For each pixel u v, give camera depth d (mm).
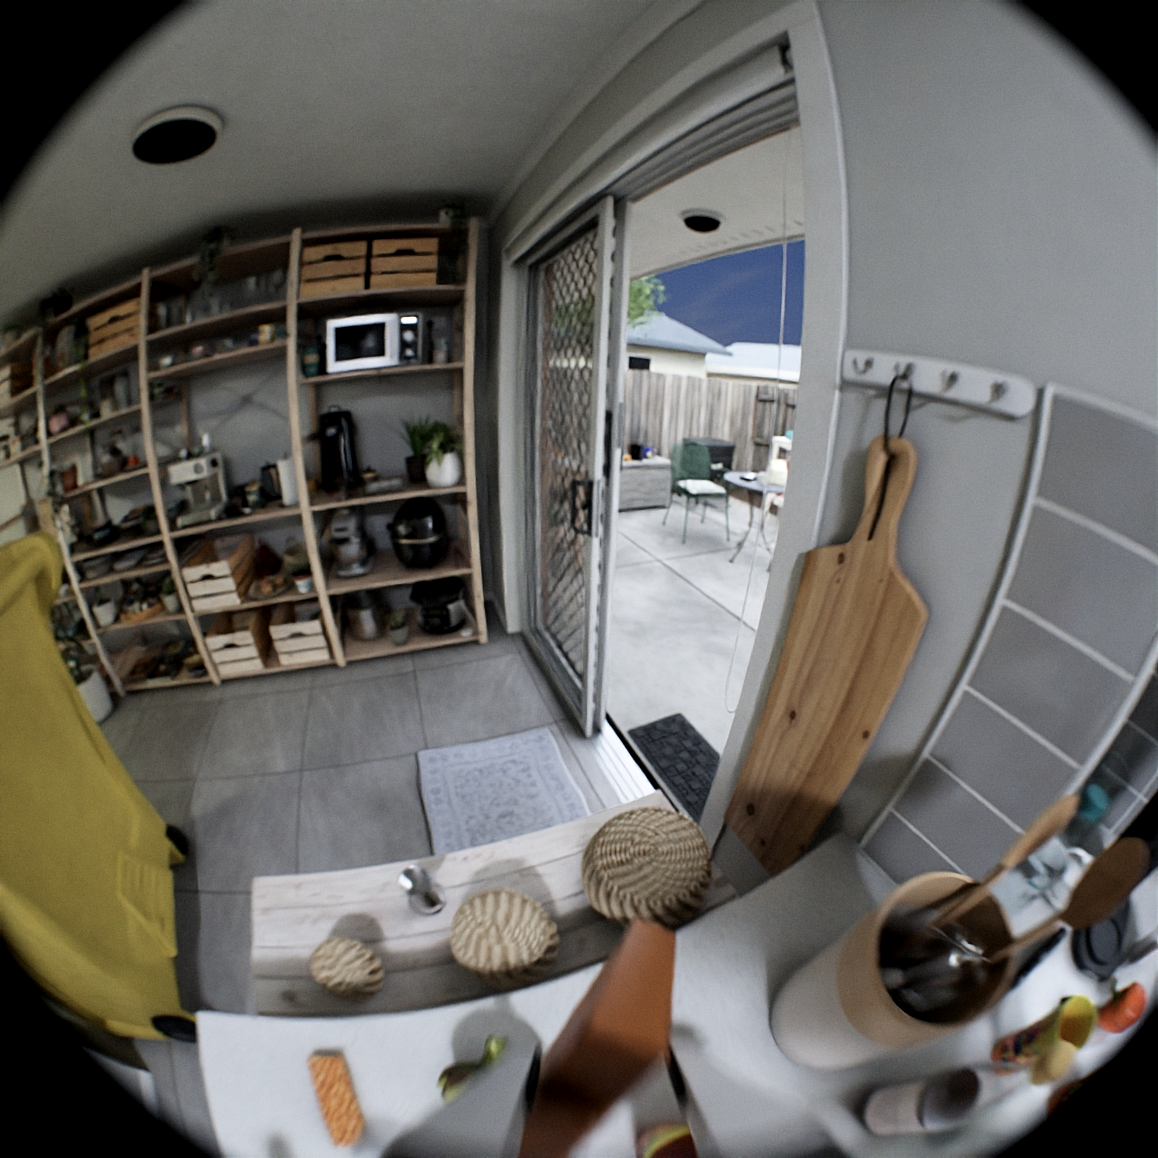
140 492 1596
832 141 319
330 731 1705
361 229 1360
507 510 2297
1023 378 251
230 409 1757
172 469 1391
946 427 347
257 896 426
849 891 422
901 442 377
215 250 1026
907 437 395
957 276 277
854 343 427
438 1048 238
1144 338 114
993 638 320
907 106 210
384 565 2284
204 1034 125
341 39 334
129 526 1326
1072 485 224
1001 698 309
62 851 263
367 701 1932
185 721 1499
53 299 551
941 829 361
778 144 667
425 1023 264
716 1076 63
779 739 609
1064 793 220
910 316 348
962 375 308
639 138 686
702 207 1179
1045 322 209
